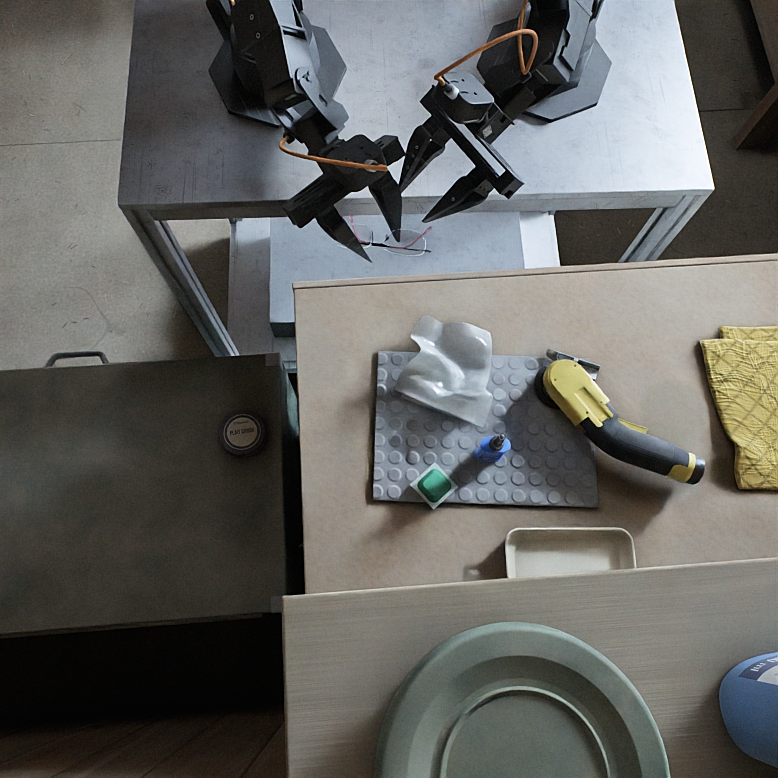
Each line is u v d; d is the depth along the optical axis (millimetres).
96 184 2117
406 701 374
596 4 997
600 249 2086
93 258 2039
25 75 2236
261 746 1078
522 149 1083
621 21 1166
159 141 1073
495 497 944
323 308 1030
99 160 2143
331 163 654
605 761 368
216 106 1095
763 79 2296
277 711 1431
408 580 912
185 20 1147
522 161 1076
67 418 1337
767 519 947
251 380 1369
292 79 709
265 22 710
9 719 1640
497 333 1023
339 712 480
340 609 501
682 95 1122
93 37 2289
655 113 1110
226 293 2014
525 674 381
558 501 944
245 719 1359
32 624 1221
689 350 1022
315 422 975
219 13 1142
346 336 1017
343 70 1111
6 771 1042
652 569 515
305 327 1020
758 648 499
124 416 1341
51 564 1253
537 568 916
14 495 1289
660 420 987
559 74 730
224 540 1273
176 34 1137
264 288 1857
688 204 1120
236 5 732
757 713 433
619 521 942
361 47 1138
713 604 508
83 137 2168
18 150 2148
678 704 486
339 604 502
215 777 899
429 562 920
